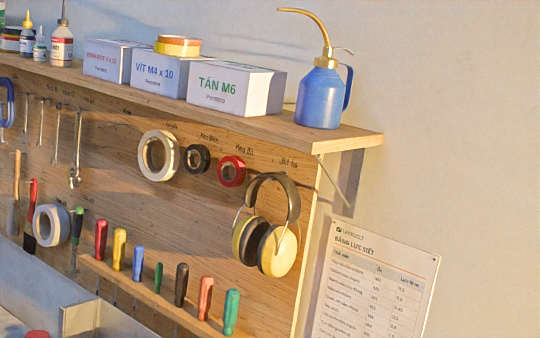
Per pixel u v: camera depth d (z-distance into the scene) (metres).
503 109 0.994
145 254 1.627
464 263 1.070
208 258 1.464
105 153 1.691
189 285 1.523
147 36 1.557
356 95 1.173
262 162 1.313
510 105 0.986
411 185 1.119
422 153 1.097
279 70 1.222
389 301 1.177
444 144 1.068
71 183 1.749
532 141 0.970
